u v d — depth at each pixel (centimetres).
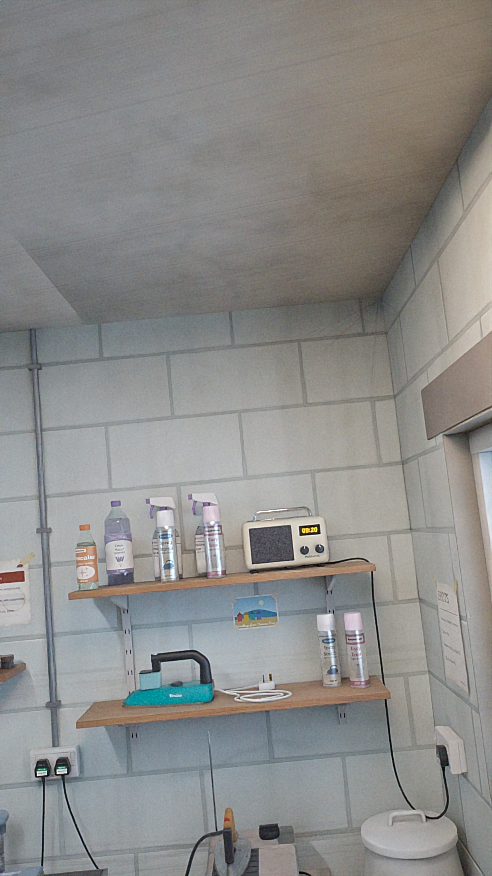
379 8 102.5
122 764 216.9
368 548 225.0
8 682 220.5
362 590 223.3
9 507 227.9
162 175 143.7
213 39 105.6
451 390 166.8
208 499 218.2
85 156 134.0
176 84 115.3
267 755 216.9
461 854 200.4
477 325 145.7
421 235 181.4
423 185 158.9
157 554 216.5
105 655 221.3
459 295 155.7
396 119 131.5
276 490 227.8
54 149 130.7
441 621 196.8
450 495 177.2
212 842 201.2
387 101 125.5
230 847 179.4
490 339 138.0
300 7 100.8
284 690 209.1
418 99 125.8
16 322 226.4
